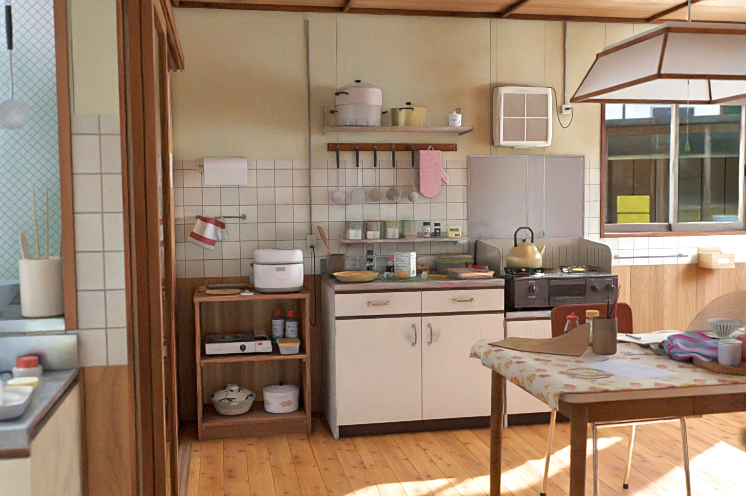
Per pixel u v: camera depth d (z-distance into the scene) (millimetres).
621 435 3966
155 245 2151
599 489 3239
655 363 2429
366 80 4386
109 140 1977
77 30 1946
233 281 4315
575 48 4612
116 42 1965
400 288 3933
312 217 4377
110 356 2012
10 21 1884
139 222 2139
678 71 2203
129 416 2038
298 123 4328
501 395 2773
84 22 1948
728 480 3325
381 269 4455
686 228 4854
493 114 4530
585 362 2455
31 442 1495
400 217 4474
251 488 3291
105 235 1990
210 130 4239
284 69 4294
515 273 4252
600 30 4635
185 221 4245
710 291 4887
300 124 4331
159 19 2391
